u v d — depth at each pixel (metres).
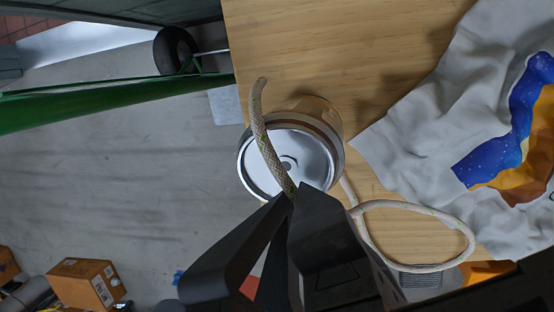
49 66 1.356
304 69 0.262
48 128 1.480
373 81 0.254
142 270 1.675
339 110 0.267
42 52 1.335
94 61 1.297
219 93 1.223
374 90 0.256
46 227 1.748
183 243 1.536
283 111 0.172
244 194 1.364
